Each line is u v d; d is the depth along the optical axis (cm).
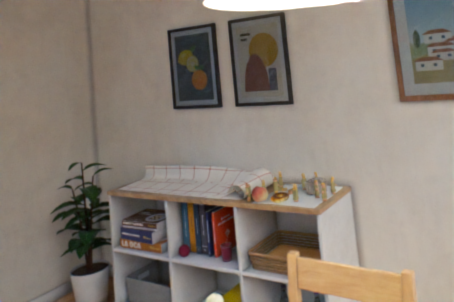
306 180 272.7
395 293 128.2
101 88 369.9
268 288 262.4
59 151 344.0
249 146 294.4
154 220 288.5
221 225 271.7
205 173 296.6
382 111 250.6
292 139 278.6
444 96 232.1
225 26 308.0
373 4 255.6
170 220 274.3
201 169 298.8
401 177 244.0
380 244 248.4
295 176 276.5
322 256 221.1
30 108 330.0
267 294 260.9
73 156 353.0
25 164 321.4
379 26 253.3
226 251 258.2
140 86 347.2
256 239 259.4
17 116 321.4
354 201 256.9
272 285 266.1
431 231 235.1
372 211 251.4
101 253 361.6
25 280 310.6
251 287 249.7
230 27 302.6
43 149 333.8
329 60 268.0
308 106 273.9
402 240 242.5
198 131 316.5
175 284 270.7
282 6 98.3
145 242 283.8
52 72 348.1
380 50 252.5
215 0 85.4
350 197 255.0
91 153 366.5
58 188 324.1
